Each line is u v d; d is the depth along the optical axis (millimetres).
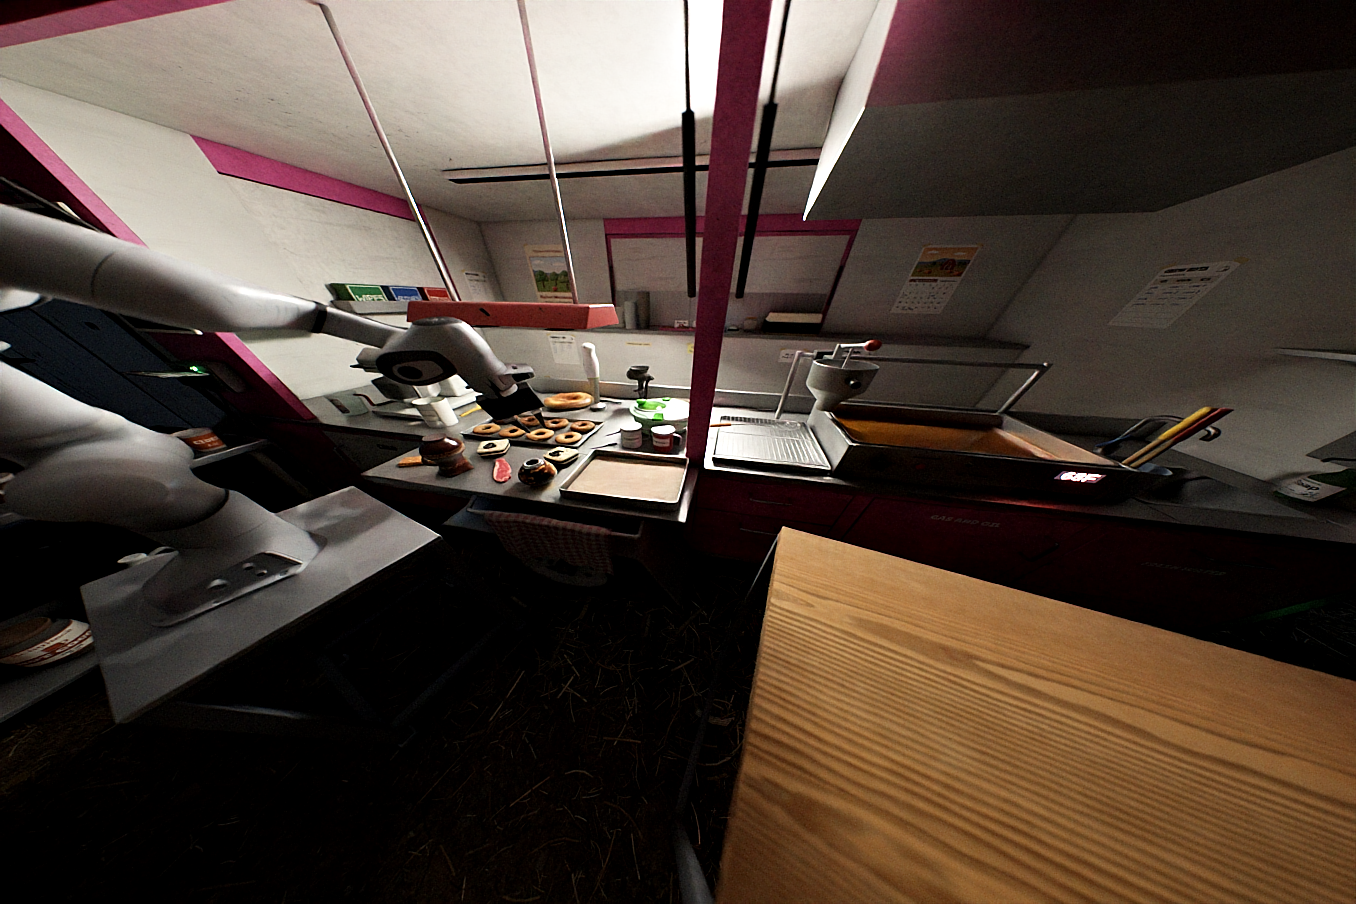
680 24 545
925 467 754
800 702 314
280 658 1017
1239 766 276
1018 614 409
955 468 739
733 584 1318
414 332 464
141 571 566
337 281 1386
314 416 1137
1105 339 1271
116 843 672
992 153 561
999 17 400
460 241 1922
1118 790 261
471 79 694
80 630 862
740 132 409
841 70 644
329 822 704
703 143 955
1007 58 419
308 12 537
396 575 1327
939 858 227
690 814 726
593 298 2215
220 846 671
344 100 780
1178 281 1087
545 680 974
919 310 1867
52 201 695
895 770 269
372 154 1078
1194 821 246
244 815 711
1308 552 667
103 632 464
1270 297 892
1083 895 214
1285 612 797
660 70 655
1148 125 480
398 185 1378
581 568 1097
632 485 746
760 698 316
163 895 615
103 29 581
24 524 1389
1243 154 533
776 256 1844
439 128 901
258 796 738
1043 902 211
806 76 663
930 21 412
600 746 833
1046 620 402
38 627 808
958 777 266
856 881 217
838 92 691
